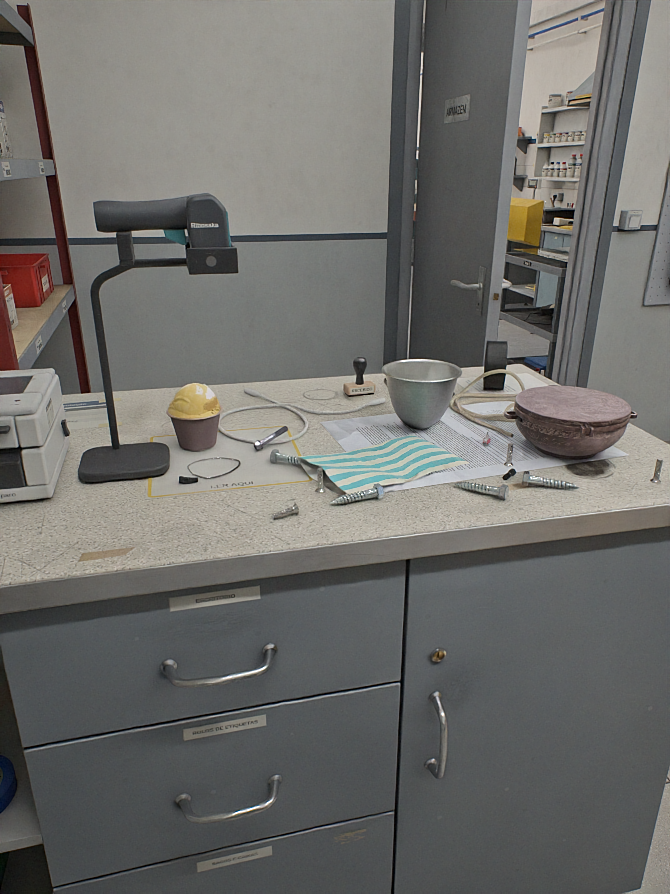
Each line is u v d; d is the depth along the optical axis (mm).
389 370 1166
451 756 1029
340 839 1041
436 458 1027
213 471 1008
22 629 780
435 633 930
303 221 2603
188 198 884
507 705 1016
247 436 1138
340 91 2463
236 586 826
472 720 1011
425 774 1031
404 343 2893
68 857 926
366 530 846
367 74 2463
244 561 799
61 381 2620
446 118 2304
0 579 748
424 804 1056
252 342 2735
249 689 891
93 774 883
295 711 924
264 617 853
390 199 2642
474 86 2075
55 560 783
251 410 1261
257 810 917
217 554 794
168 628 826
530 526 879
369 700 948
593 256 2943
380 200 2641
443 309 2470
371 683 937
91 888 957
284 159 2504
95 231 2449
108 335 2595
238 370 2766
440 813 1072
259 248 2603
